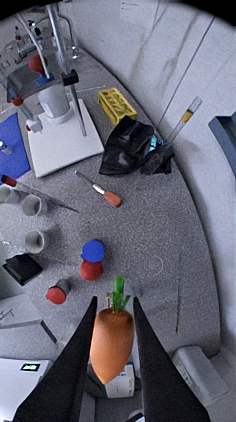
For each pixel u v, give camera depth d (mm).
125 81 423
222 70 96
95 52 393
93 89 393
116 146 384
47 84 155
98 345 98
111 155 384
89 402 353
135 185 405
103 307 412
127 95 396
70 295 410
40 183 400
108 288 411
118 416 290
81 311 412
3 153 391
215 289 419
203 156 326
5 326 432
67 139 376
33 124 235
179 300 417
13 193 356
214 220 401
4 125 386
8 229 401
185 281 415
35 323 418
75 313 411
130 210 407
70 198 403
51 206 402
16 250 403
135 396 414
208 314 421
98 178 403
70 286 398
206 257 415
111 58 354
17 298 1030
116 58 331
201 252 414
